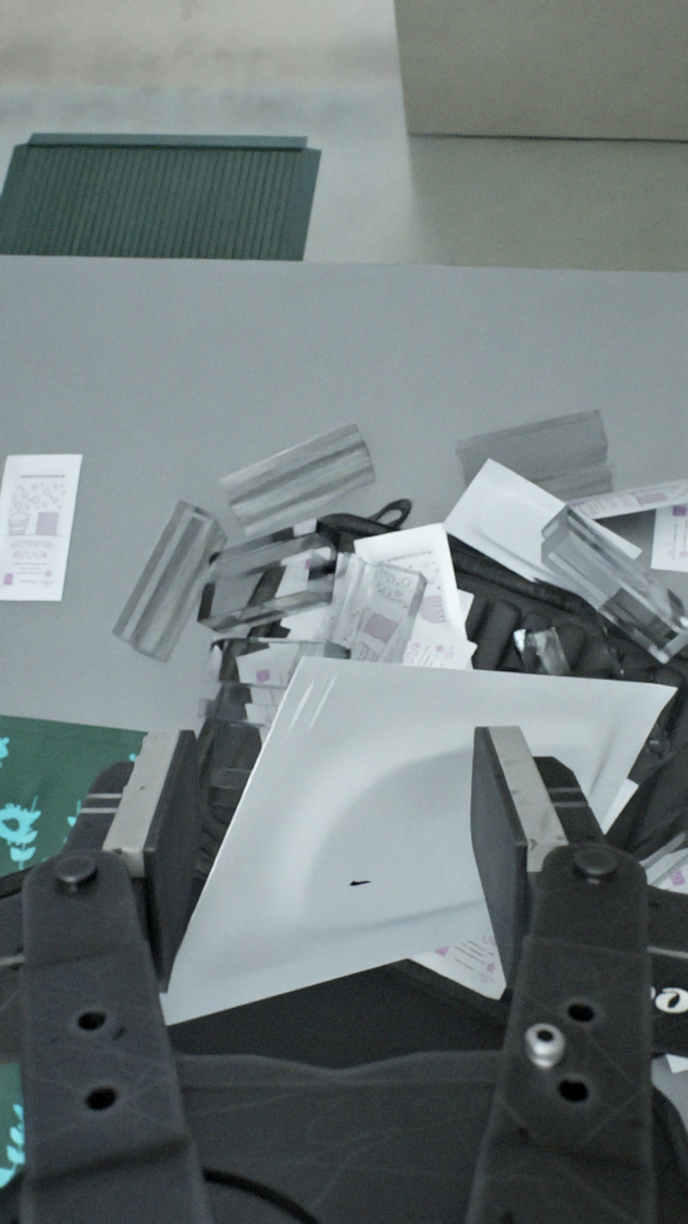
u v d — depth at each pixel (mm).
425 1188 75
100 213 1764
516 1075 78
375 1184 75
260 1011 450
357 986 533
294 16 1841
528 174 1675
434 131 1701
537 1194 65
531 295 720
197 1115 81
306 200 1714
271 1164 77
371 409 710
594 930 103
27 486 724
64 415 741
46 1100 75
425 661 612
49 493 719
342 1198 74
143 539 704
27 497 720
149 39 1870
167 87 1831
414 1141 79
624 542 612
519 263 1627
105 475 722
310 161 1735
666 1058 567
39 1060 79
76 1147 71
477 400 701
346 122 1755
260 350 736
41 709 677
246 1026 429
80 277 775
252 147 1756
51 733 670
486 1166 67
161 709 666
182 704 665
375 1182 75
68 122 1837
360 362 722
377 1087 84
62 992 87
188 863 147
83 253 1738
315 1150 78
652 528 658
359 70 1784
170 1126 73
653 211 1624
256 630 653
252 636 653
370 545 644
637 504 623
